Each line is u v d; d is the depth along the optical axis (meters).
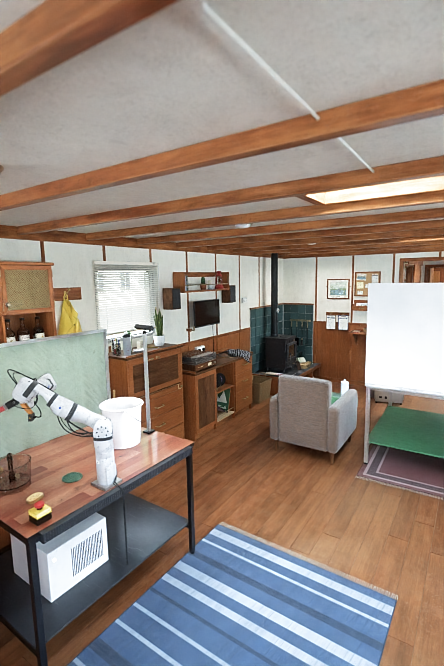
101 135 1.105
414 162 1.400
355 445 4.170
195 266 4.789
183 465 3.796
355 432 4.515
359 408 5.325
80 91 0.846
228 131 1.093
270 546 2.627
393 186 1.966
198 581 2.335
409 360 3.387
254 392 5.611
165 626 2.037
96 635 1.998
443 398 3.292
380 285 3.439
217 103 0.916
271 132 1.042
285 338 6.050
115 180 1.394
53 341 2.517
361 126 0.920
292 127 1.009
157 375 3.800
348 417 3.913
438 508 3.024
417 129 1.105
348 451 4.031
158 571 2.427
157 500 3.205
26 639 1.738
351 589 2.255
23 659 1.878
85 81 0.804
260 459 3.891
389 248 5.450
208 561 2.499
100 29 0.545
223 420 4.869
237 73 0.783
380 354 3.516
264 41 0.678
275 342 6.105
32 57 0.611
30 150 1.221
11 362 2.306
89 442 2.502
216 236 3.379
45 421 2.511
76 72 0.768
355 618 2.064
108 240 3.618
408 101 0.856
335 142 1.200
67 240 3.259
